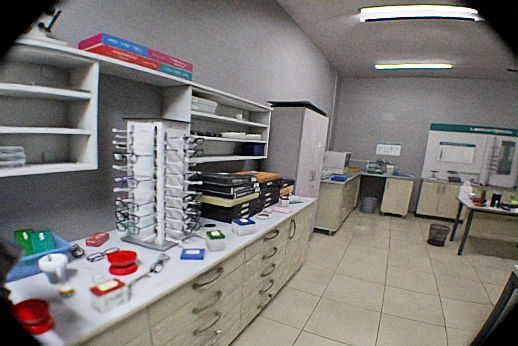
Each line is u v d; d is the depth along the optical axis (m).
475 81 4.022
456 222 3.258
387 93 4.753
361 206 5.201
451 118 4.317
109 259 0.855
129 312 0.666
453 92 4.227
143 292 0.761
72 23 0.890
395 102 4.715
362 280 2.240
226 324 1.242
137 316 0.724
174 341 0.894
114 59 0.904
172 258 1.012
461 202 2.994
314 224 3.436
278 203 2.020
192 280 0.943
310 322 1.645
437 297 1.944
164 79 1.187
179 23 1.380
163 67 1.123
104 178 1.183
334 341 1.460
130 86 1.211
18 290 0.660
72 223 1.073
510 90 3.763
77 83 0.920
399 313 1.745
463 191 3.131
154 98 1.353
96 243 1.044
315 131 2.661
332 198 3.272
